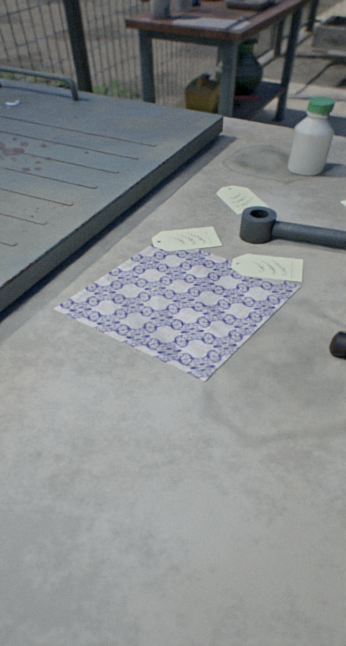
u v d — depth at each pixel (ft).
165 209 2.411
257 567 1.200
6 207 2.127
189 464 1.400
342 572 1.194
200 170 2.717
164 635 1.092
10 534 1.249
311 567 1.201
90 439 1.455
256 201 2.476
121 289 1.955
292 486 1.356
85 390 1.588
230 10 7.719
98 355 1.700
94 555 1.214
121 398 1.567
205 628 1.103
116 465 1.395
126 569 1.192
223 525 1.274
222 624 1.109
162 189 2.556
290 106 11.342
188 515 1.292
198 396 1.578
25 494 1.327
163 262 2.089
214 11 7.652
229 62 7.225
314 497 1.333
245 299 1.921
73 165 2.424
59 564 1.198
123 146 2.591
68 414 1.519
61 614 1.119
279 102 10.434
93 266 2.068
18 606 1.130
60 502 1.313
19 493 1.329
